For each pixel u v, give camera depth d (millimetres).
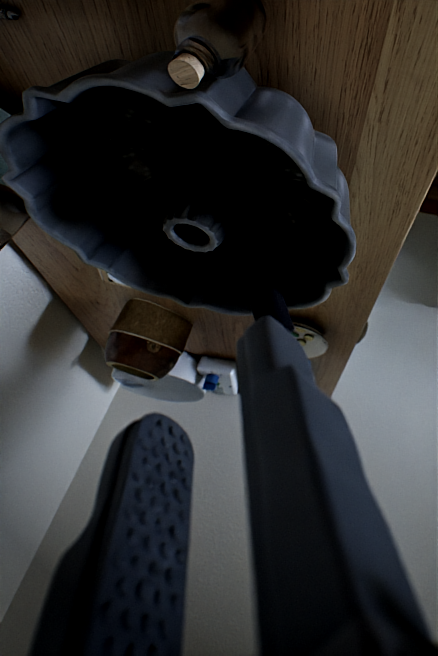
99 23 270
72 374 711
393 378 1056
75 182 321
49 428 674
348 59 274
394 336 1140
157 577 72
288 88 296
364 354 1084
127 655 60
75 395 735
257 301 351
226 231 302
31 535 683
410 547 821
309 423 67
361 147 333
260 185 338
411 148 329
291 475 59
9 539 626
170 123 324
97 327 689
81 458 803
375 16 251
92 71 240
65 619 62
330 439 70
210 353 739
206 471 837
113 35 276
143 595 68
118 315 582
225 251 414
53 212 308
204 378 763
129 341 554
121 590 66
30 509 666
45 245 497
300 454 61
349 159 344
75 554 71
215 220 289
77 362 720
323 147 278
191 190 290
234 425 905
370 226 412
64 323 658
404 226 407
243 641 686
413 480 904
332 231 361
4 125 227
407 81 283
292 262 391
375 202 383
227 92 226
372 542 55
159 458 93
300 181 358
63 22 272
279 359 87
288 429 66
